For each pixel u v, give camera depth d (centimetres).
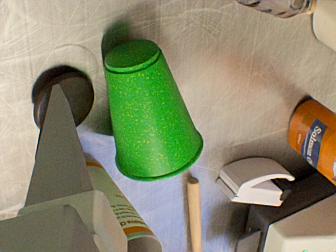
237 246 73.0
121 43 49.5
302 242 70.2
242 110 63.9
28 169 51.7
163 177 49.9
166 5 49.9
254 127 66.9
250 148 68.8
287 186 77.1
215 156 65.9
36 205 12.8
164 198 65.0
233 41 57.0
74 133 16.1
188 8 51.5
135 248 53.6
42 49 45.6
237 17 55.5
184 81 56.3
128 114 47.6
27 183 52.5
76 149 15.0
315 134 66.6
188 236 72.1
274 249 72.5
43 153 14.7
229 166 67.6
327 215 73.1
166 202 65.7
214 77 58.4
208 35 54.7
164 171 49.8
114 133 50.6
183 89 56.9
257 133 67.9
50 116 16.1
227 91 60.7
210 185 68.6
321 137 66.0
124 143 49.6
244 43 58.0
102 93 51.5
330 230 71.1
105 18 47.2
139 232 47.9
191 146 50.7
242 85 61.5
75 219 10.4
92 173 53.0
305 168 78.6
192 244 72.2
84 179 14.1
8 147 49.1
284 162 74.8
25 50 44.8
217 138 64.3
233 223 76.3
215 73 58.2
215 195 70.3
